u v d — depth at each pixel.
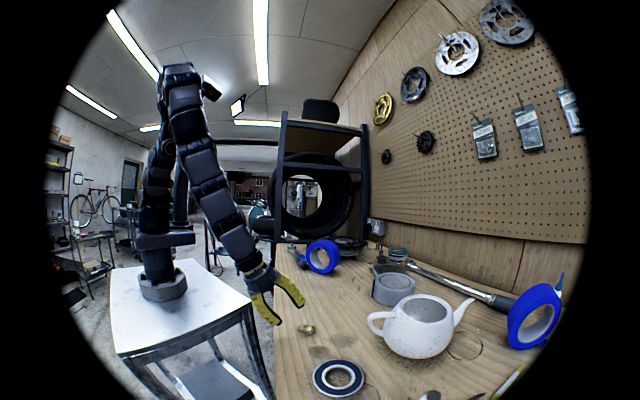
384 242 0.837
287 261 0.595
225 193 0.190
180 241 0.316
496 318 0.118
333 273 0.501
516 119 0.165
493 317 0.126
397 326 0.164
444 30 0.298
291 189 5.818
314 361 0.155
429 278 0.395
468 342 0.109
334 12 0.685
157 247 0.253
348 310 0.296
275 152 4.028
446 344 0.111
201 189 0.171
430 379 0.077
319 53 1.156
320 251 0.746
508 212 0.224
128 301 0.142
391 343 0.153
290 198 5.796
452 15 0.212
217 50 0.940
